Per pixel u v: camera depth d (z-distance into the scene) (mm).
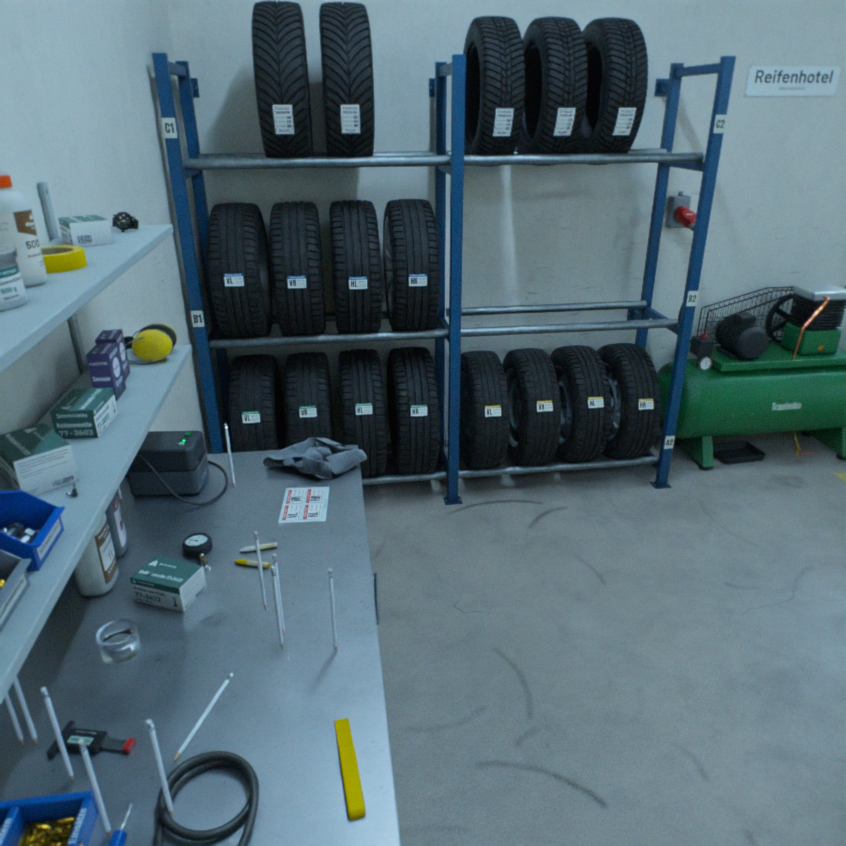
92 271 1243
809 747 2158
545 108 2775
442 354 3647
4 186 1075
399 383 3237
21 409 1387
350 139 2746
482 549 3138
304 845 950
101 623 1364
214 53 3072
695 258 3145
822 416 3744
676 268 3794
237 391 3138
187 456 1762
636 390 3377
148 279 2405
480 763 2110
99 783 1039
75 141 1781
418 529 3290
